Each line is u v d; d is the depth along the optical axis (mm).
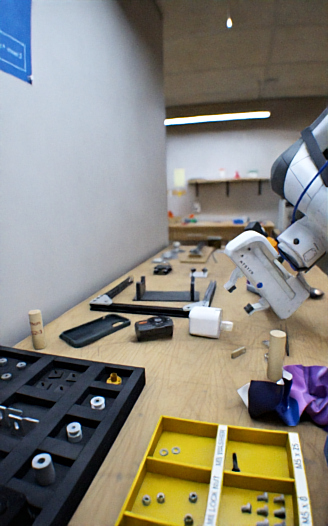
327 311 715
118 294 902
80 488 257
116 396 394
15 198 602
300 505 222
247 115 2731
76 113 813
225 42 1929
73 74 782
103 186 996
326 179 443
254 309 585
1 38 516
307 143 473
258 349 548
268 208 3379
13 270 604
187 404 403
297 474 255
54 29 678
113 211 1079
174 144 3507
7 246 585
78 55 798
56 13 676
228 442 328
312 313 707
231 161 3378
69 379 436
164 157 1755
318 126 462
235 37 1856
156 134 1581
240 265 548
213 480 257
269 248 533
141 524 223
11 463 267
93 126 912
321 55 2044
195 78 2586
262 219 3422
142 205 1391
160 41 1596
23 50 582
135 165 1286
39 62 639
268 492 259
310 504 242
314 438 326
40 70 646
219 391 430
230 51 2063
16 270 613
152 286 977
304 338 582
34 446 291
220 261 1343
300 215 3187
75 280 842
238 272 559
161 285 986
